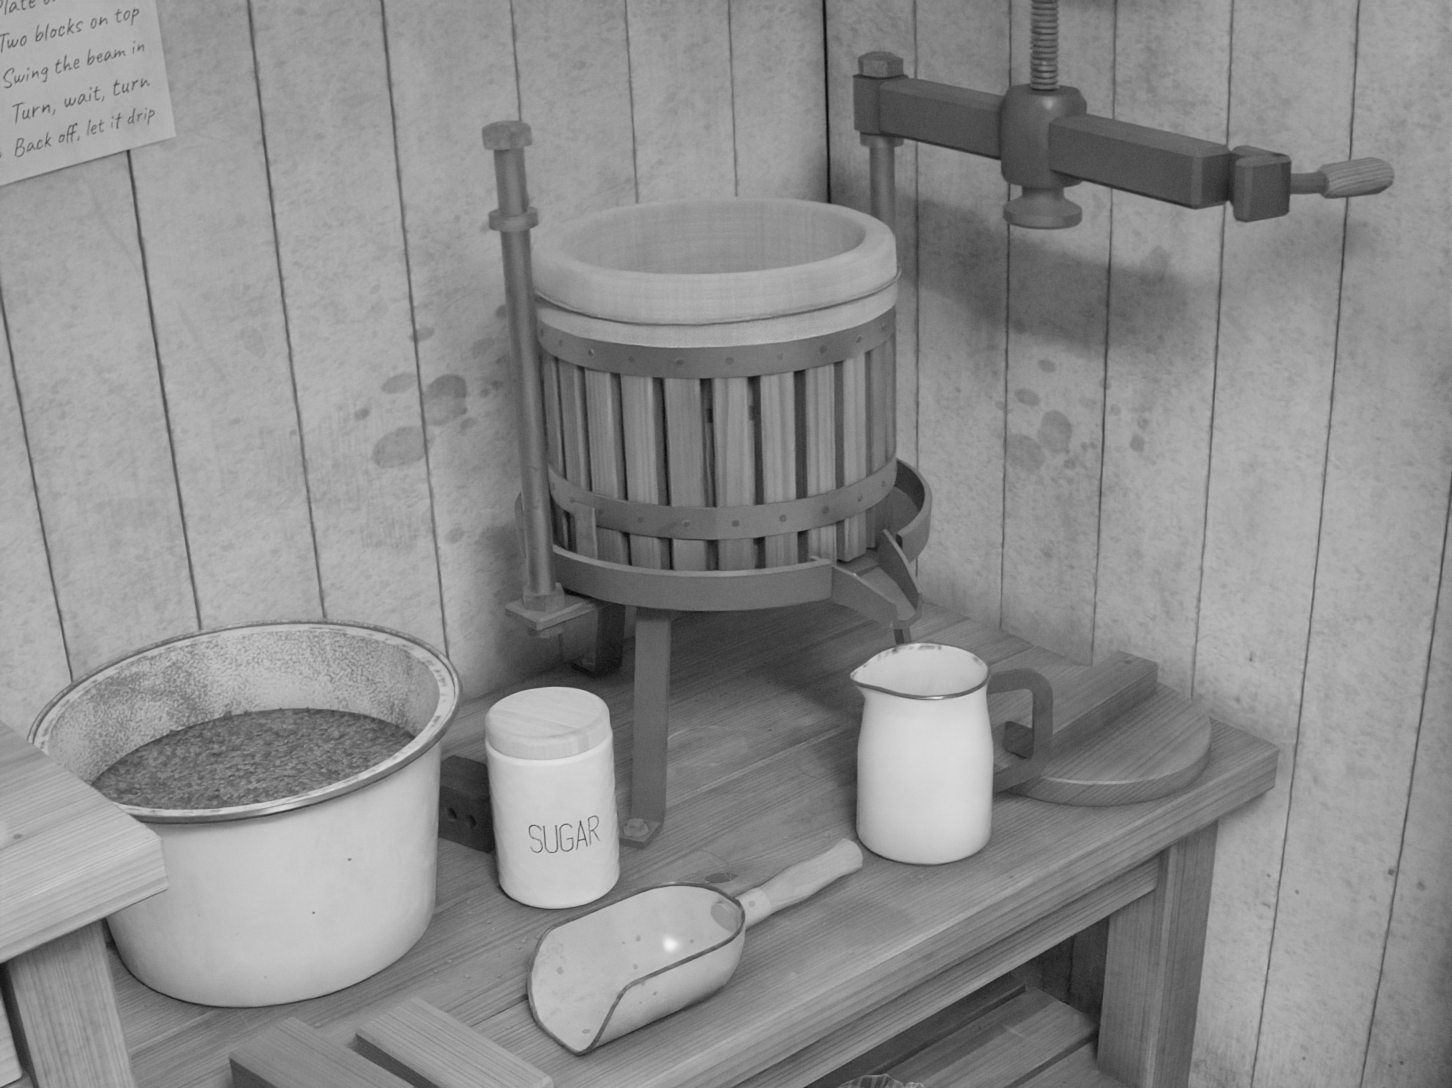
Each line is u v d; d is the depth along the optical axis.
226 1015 1.600
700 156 1.900
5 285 1.541
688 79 1.849
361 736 1.705
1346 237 1.582
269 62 1.588
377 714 1.721
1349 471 1.686
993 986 2.199
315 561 1.844
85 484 1.666
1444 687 1.704
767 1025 1.554
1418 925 1.834
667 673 1.722
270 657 1.727
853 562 1.713
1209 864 1.916
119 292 1.605
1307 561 1.764
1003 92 1.789
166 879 1.125
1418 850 1.800
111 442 1.663
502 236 1.522
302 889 1.534
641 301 1.547
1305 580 1.774
